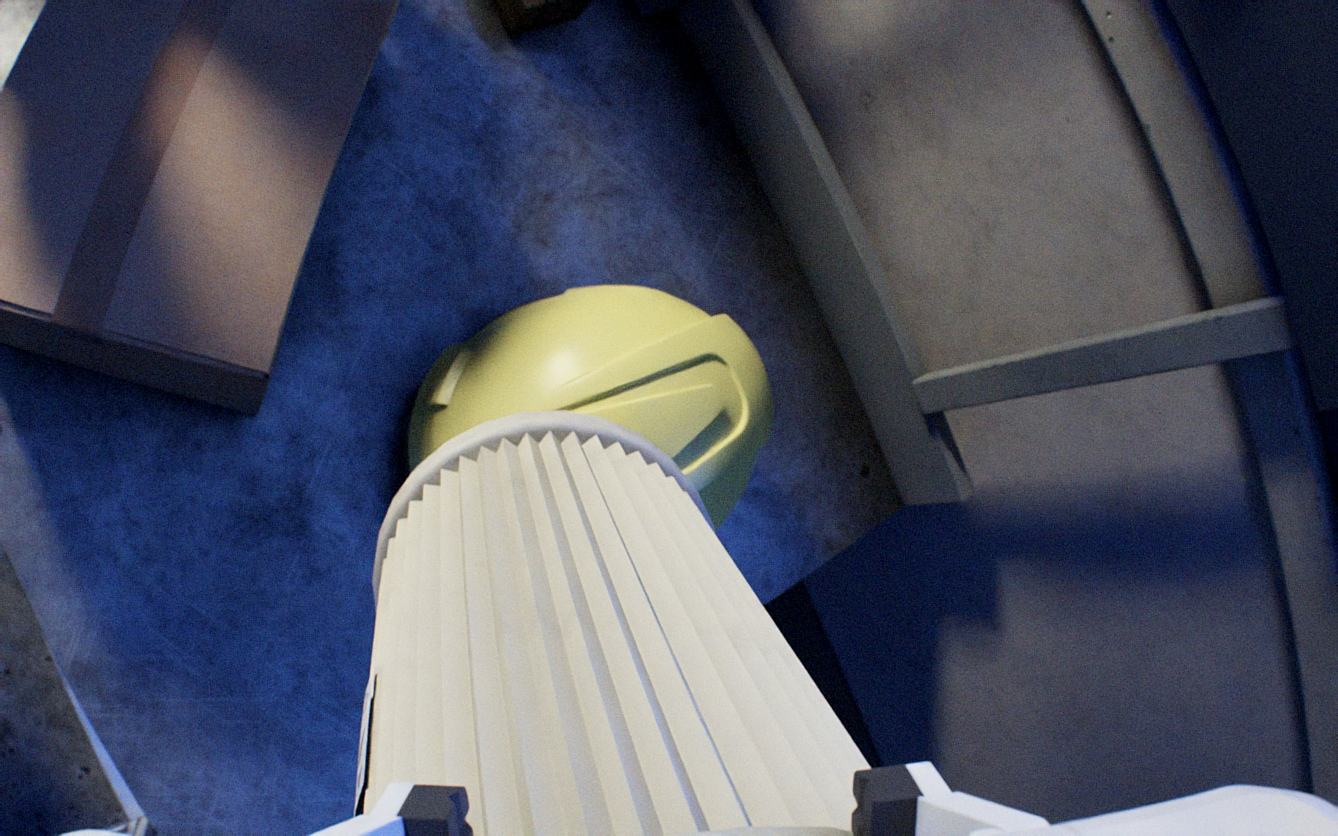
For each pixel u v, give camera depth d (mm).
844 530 806
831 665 1201
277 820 576
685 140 766
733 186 784
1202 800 112
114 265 429
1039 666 855
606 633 238
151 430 563
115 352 461
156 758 543
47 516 524
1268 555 576
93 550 537
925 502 810
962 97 640
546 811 175
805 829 161
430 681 245
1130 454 659
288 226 477
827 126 774
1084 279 627
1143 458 650
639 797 174
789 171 759
